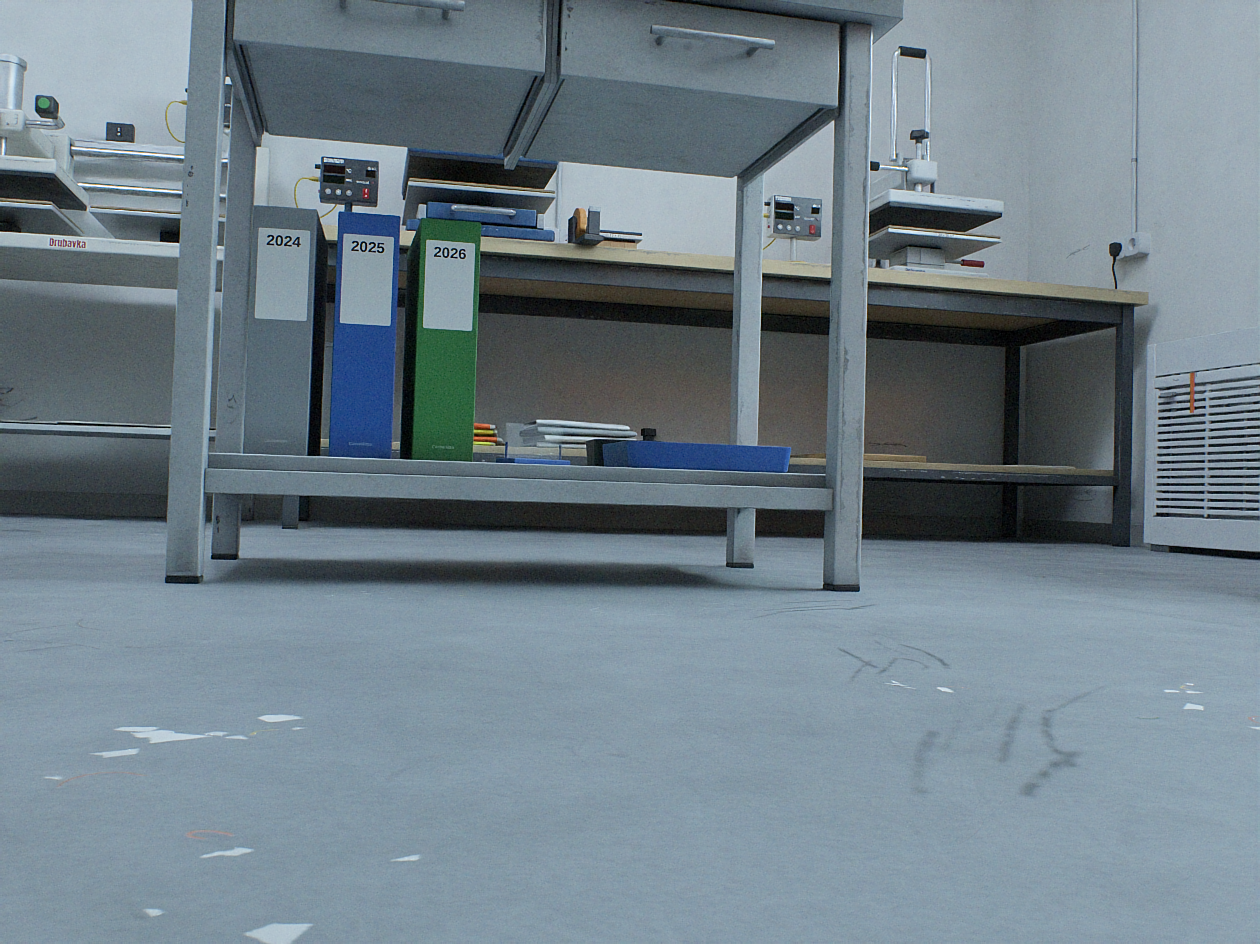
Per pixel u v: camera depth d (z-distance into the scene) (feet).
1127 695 2.552
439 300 5.133
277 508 12.124
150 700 2.154
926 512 13.884
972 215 11.542
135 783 1.567
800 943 1.083
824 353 13.621
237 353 5.977
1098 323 12.261
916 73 13.976
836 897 1.212
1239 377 9.767
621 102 5.346
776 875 1.278
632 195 13.122
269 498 12.108
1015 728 2.149
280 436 4.965
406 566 5.903
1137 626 4.023
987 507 14.074
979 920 1.153
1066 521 13.228
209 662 2.625
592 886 1.225
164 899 1.138
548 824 1.449
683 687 2.505
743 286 6.623
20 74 10.296
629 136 5.860
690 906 1.174
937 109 14.030
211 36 4.602
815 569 6.687
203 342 4.574
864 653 3.137
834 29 5.227
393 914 1.124
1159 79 11.925
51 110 9.648
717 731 2.051
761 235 6.654
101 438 11.772
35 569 4.945
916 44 13.984
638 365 13.098
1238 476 9.936
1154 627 4.003
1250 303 10.582
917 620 4.031
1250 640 3.676
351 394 5.038
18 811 1.412
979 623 3.988
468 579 5.212
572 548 8.214
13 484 11.568
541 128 5.771
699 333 13.272
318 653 2.824
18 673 2.383
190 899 1.141
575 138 5.921
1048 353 13.770
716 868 1.297
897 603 4.666
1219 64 11.057
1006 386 13.932
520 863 1.293
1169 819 1.542
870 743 1.985
